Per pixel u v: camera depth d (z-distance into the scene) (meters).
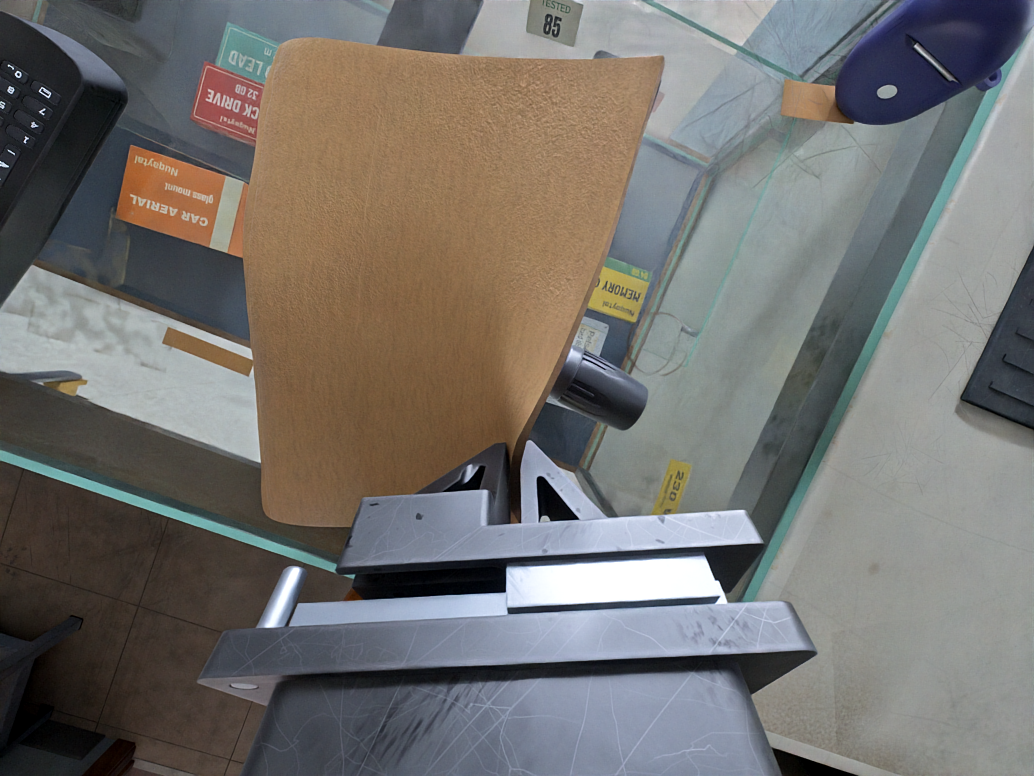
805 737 0.243
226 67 0.483
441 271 0.136
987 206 0.213
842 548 0.230
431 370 0.149
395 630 0.063
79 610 1.162
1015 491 0.233
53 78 0.161
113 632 1.175
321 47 0.130
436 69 0.125
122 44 0.481
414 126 0.129
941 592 0.238
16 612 1.152
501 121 0.121
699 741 0.052
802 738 0.243
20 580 1.142
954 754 0.251
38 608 1.154
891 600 0.236
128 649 1.183
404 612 0.072
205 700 1.215
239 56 0.482
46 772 1.093
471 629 0.062
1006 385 0.221
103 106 0.172
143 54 0.491
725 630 0.059
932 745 0.249
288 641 0.063
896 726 0.246
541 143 0.116
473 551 0.073
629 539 0.072
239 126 0.336
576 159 0.111
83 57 0.166
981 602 0.240
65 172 0.174
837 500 0.227
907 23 0.154
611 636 0.060
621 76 0.105
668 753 0.051
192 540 1.159
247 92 0.333
